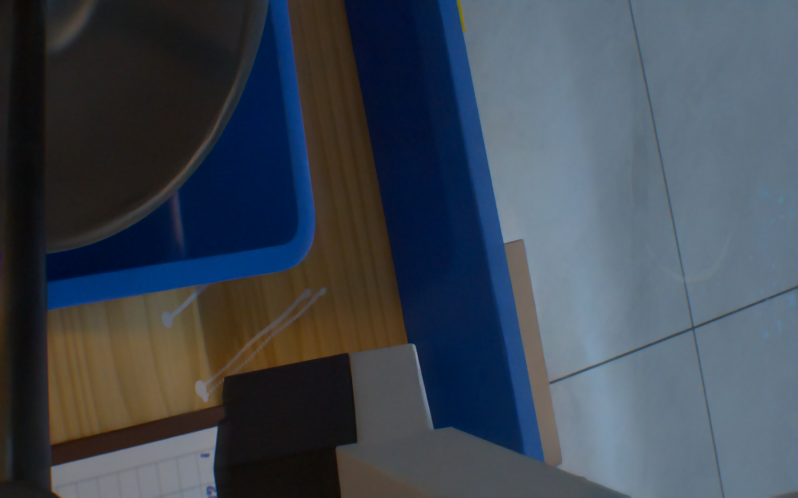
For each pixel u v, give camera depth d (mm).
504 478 73
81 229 361
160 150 361
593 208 1967
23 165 243
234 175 623
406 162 716
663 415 1992
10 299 207
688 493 2001
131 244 655
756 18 2232
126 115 358
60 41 346
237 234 624
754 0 2235
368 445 81
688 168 2089
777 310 2164
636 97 2046
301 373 94
